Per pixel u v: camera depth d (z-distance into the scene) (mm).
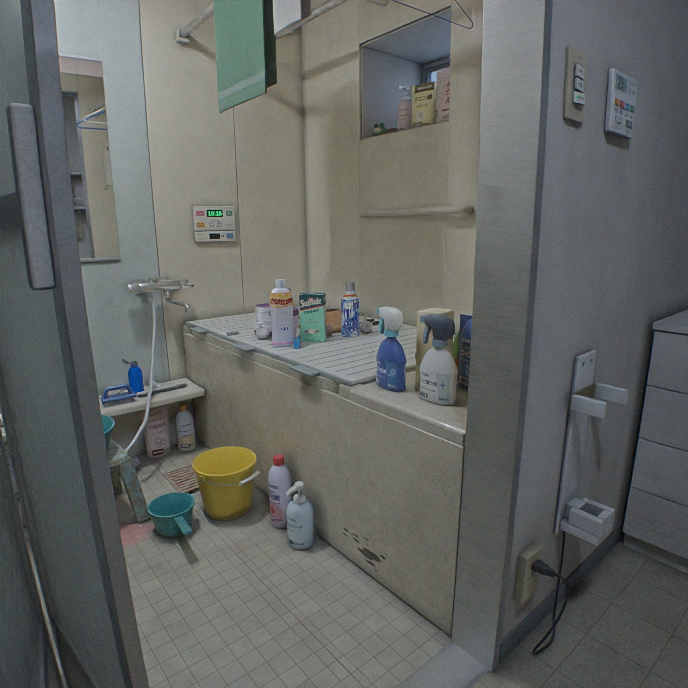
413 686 1008
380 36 1927
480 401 951
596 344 1085
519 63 772
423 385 1186
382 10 1878
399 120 2041
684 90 1199
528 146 787
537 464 999
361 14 1968
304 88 2341
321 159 2330
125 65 1829
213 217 2165
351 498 1364
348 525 1398
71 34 1689
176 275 2124
